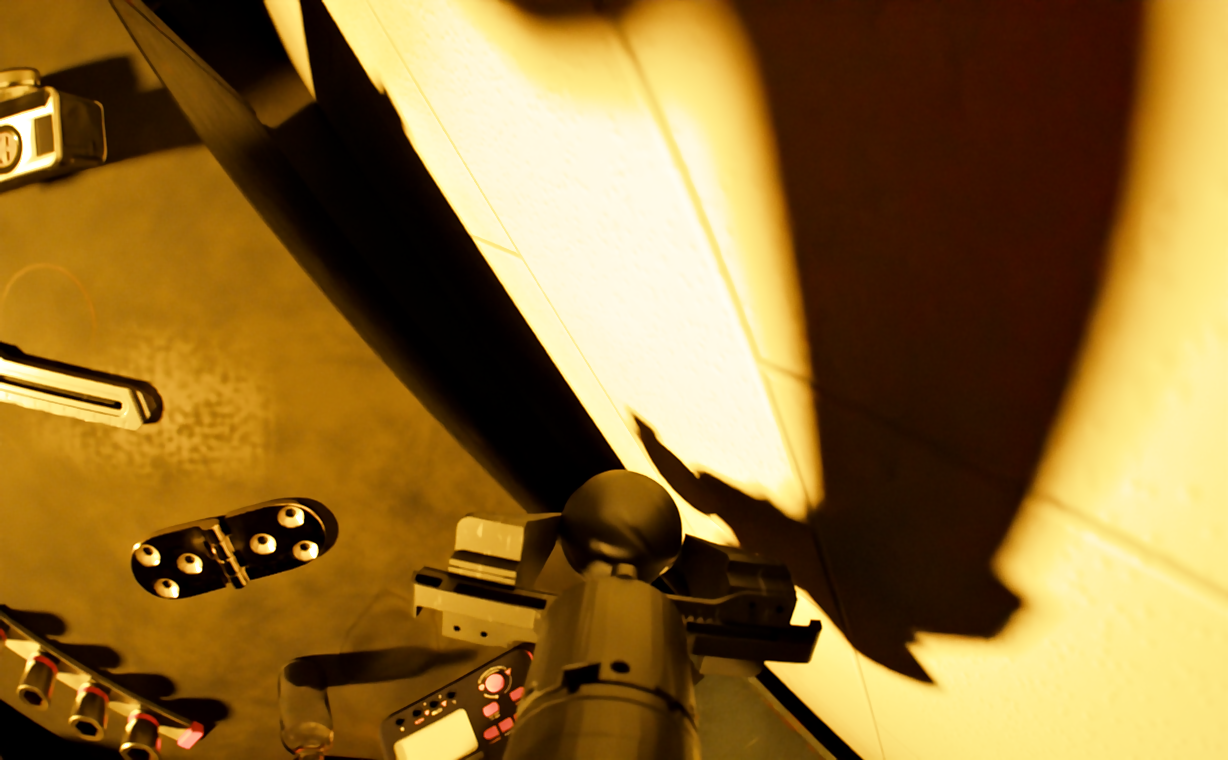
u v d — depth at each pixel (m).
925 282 0.080
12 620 0.213
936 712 0.221
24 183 0.166
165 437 0.258
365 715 0.395
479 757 0.357
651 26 0.091
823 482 0.167
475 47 0.161
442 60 0.195
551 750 0.112
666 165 0.122
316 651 0.353
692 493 0.360
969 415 0.090
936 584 0.142
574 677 0.145
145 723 0.266
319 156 1.032
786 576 0.216
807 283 0.108
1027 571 0.100
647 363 0.244
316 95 0.873
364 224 1.134
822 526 0.193
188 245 0.237
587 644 0.153
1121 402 0.059
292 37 0.615
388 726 0.391
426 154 0.350
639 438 0.386
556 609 0.185
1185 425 0.050
